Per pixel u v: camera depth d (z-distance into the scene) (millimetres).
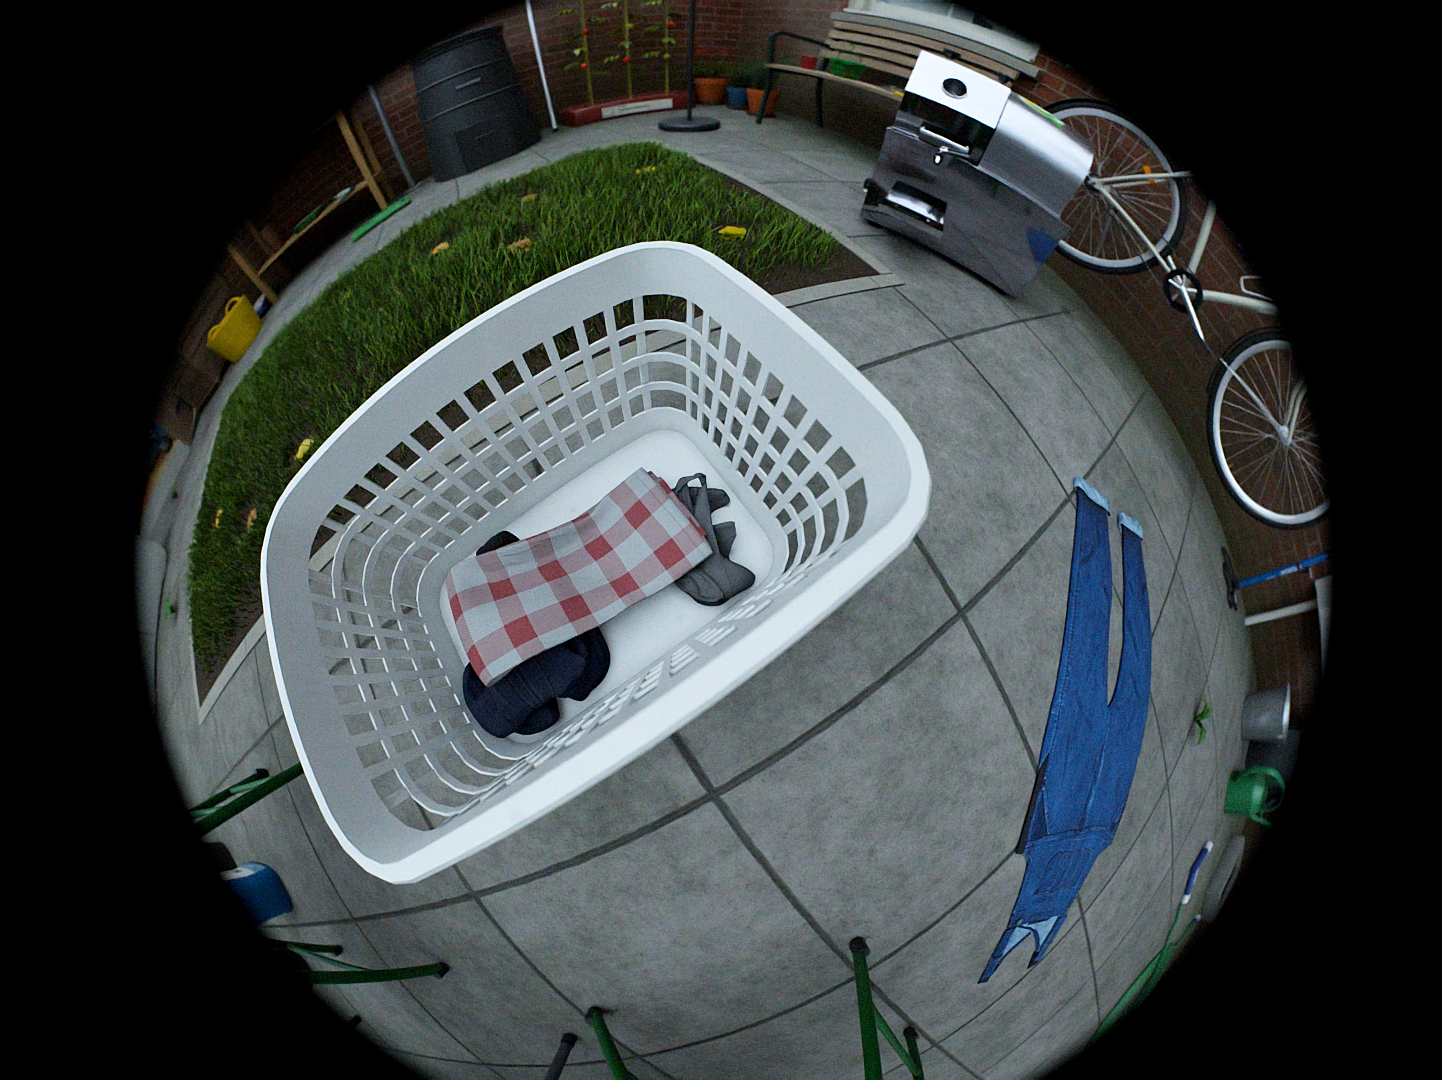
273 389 495
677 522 455
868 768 439
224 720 287
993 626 502
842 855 403
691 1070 249
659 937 351
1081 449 634
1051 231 493
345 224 859
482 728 385
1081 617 503
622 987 314
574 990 300
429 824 358
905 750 447
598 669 420
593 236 654
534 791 166
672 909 367
